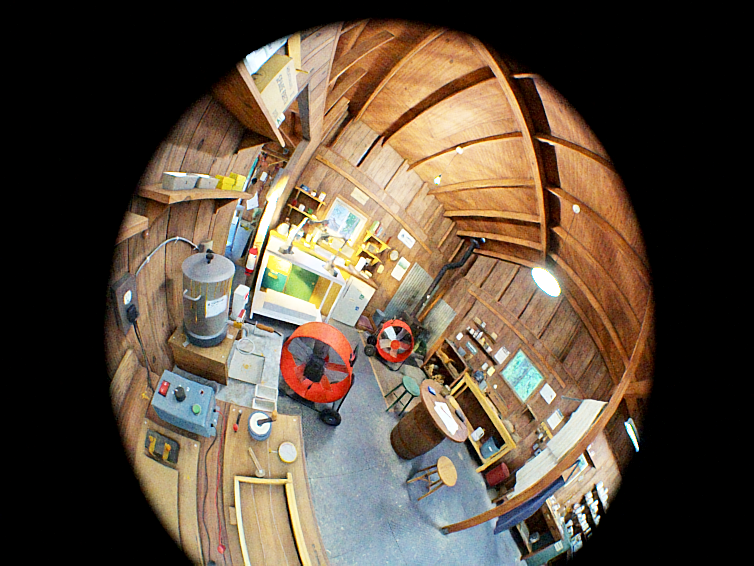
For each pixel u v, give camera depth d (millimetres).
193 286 276
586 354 1235
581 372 1273
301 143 1076
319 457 1086
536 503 447
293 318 1945
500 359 2672
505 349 2629
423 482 1417
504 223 2107
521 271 2610
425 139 1467
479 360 3044
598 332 982
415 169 2233
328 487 927
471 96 504
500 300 2973
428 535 879
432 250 3421
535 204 1237
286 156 2861
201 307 330
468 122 861
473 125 863
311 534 214
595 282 781
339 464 1141
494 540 868
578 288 1259
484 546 792
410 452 1457
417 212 2849
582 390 1153
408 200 2639
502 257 2929
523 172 980
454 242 3586
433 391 1533
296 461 355
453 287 3995
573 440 507
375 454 1430
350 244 2781
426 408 1285
